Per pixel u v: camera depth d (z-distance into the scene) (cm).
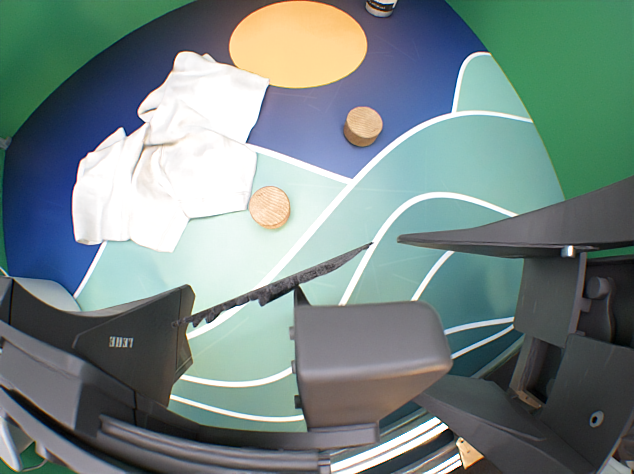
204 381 32.9
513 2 27.4
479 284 37.6
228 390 33.2
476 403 8.7
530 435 5.5
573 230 6.2
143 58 35.6
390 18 40.5
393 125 38.2
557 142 37.6
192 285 34.0
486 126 40.1
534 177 40.5
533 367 10.0
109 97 34.5
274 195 32.3
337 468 29.5
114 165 33.1
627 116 17.9
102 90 34.4
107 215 31.7
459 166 38.8
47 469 12.9
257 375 33.8
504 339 37.4
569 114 31.4
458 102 39.9
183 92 33.5
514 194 39.6
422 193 37.8
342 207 36.5
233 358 33.7
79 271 32.0
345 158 37.1
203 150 33.7
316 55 38.2
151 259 33.6
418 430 31.0
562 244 6.6
